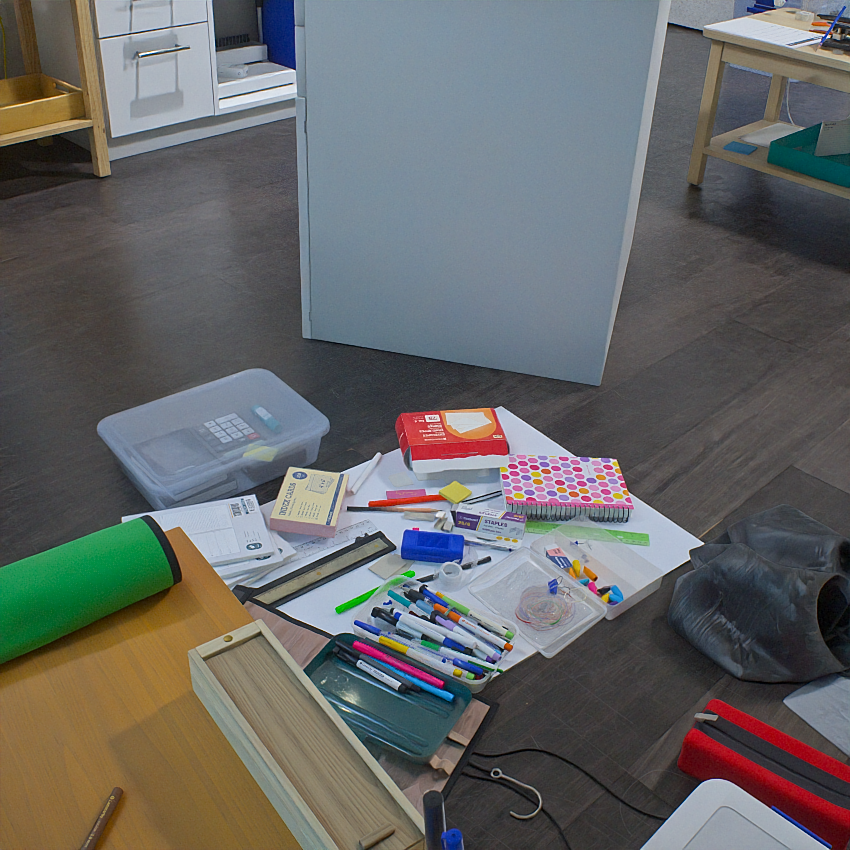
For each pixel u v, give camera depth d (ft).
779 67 8.827
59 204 8.912
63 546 2.763
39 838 2.192
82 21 8.666
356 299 6.794
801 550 4.790
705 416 6.442
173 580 2.790
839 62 8.321
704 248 8.636
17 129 8.794
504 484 5.576
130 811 2.259
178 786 2.319
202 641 2.696
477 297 6.558
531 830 3.925
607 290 6.303
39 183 9.306
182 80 9.852
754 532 4.993
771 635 4.596
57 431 6.031
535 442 6.097
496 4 5.555
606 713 4.422
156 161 9.886
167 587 2.804
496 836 3.898
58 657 2.628
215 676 2.433
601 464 5.830
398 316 6.783
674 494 5.750
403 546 5.130
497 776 4.113
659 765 4.201
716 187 9.879
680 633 4.806
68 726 2.446
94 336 6.990
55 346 6.858
